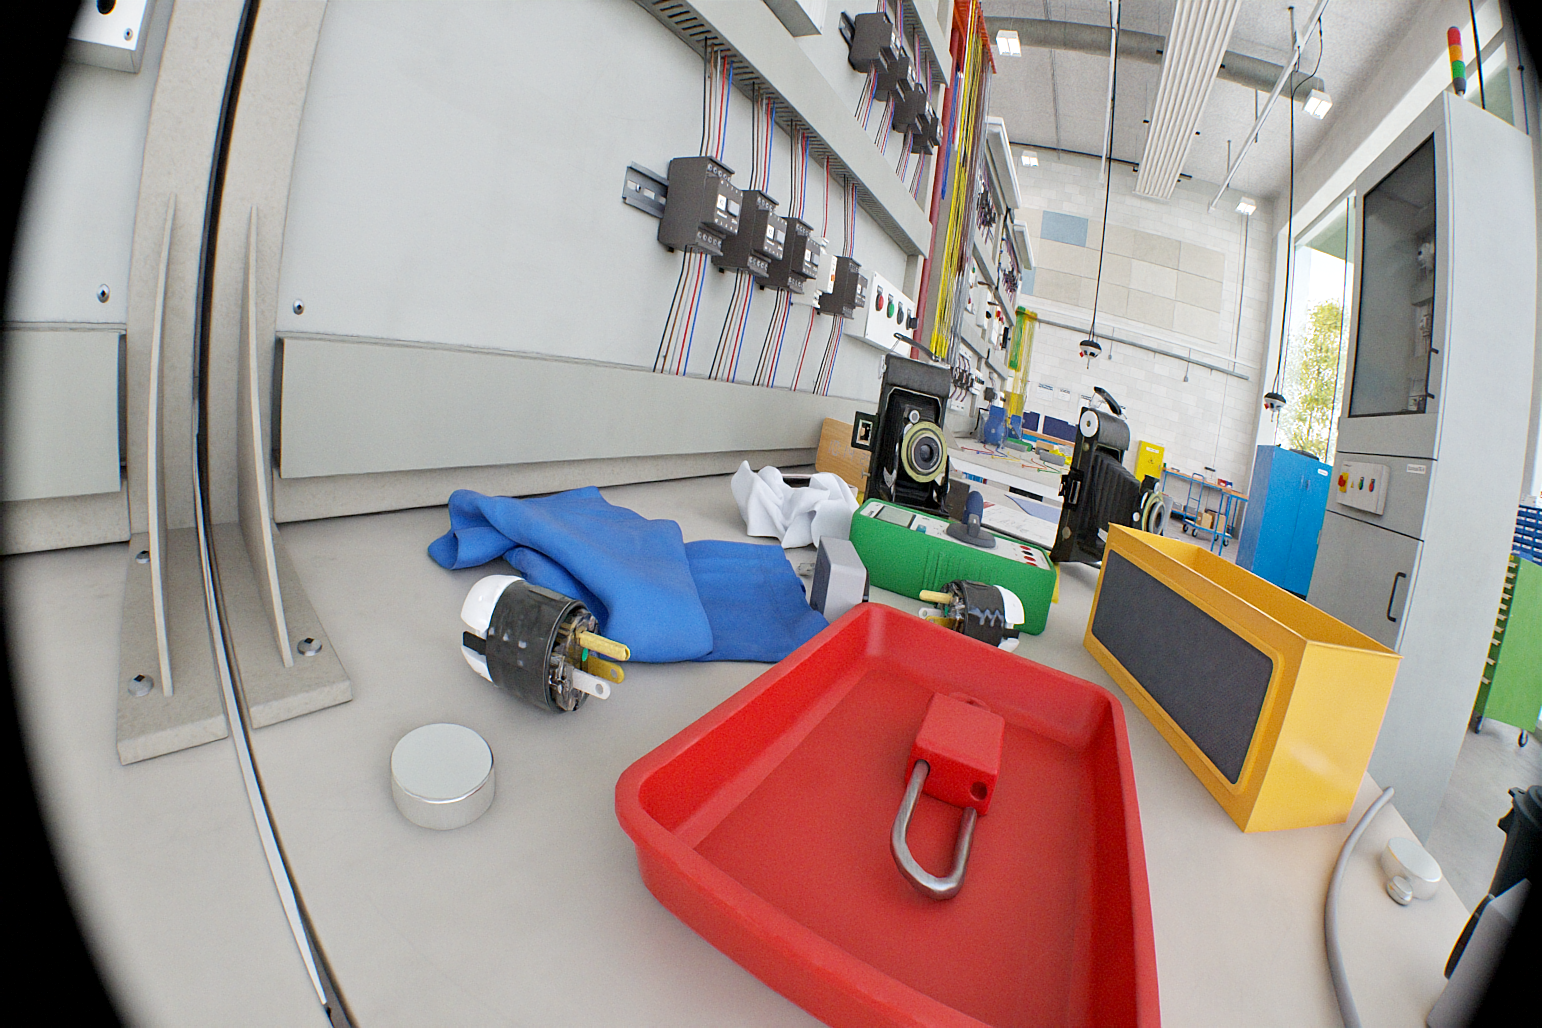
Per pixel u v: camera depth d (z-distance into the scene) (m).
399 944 0.099
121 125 0.133
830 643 0.269
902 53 0.921
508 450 0.399
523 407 0.405
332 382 0.264
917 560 0.440
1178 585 0.293
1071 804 0.213
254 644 0.157
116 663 0.109
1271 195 9.404
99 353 0.130
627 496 0.540
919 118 1.045
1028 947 0.141
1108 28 6.952
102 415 0.135
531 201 0.425
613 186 0.503
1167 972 0.131
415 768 0.144
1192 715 0.255
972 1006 0.122
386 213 0.314
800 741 0.231
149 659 0.115
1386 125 4.548
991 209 2.614
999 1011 0.120
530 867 0.140
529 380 0.405
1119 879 0.143
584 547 0.282
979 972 0.132
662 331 0.611
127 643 0.113
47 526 0.115
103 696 0.094
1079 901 0.159
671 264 0.601
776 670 0.227
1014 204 3.010
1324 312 23.450
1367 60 4.529
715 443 0.651
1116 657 0.352
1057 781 0.228
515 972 0.108
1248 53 6.086
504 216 0.405
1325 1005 0.101
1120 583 0.364
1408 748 0.999
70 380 0.116
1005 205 3.091
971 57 1.648
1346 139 5.849
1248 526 5.785
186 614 0.147
